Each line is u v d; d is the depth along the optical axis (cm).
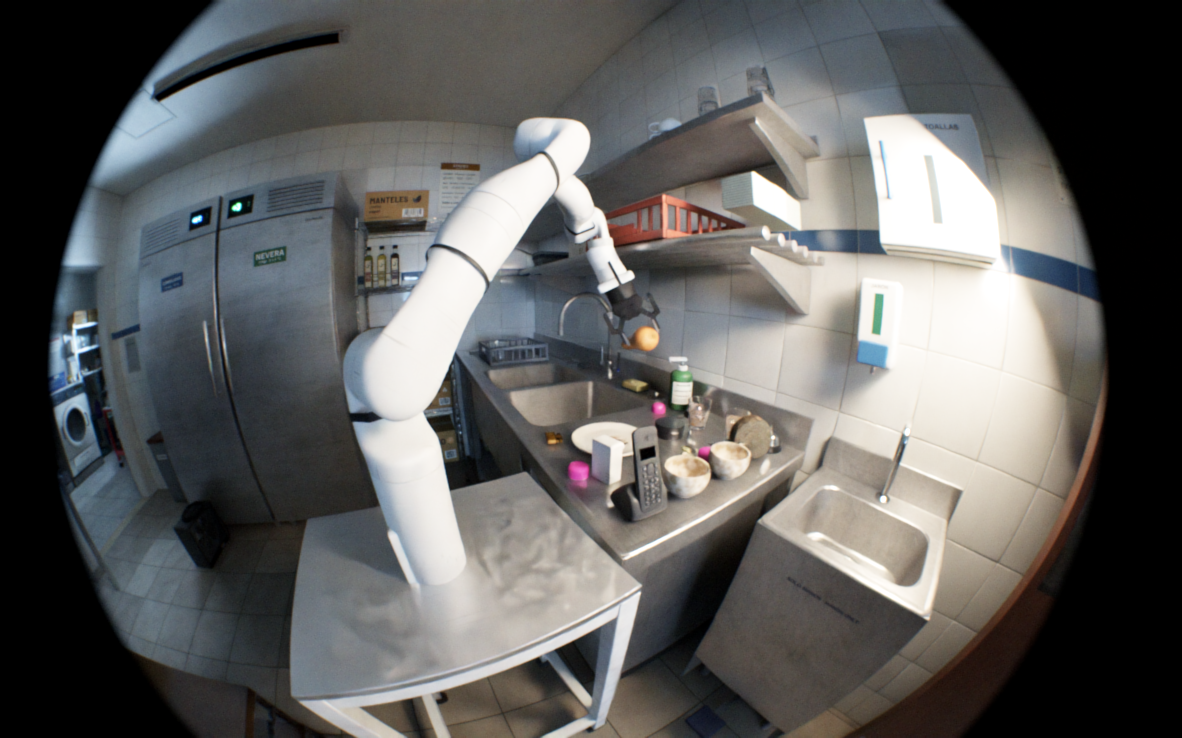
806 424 70.3
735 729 49.9
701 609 81.1
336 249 120.2
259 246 90.5
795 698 33.7
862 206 47.3
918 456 42.7
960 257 26.9
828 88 40.5
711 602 83.4
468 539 43.0
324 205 103.4
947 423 36.1
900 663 30.3
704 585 74.4
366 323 186.1
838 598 32.9
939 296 35.6
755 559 50.4
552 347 216.2
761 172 69.6
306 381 119.0
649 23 80.5
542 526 47.3
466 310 31.4
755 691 43.9
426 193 155.4
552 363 177.8
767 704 39.6
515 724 59.0
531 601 32.7
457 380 227.9
